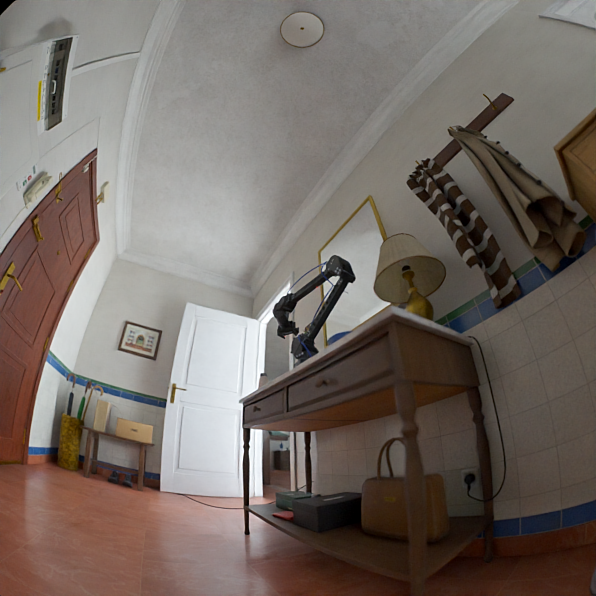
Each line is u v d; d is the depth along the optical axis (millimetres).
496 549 373
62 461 1149
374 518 567
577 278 463
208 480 1857
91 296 2044
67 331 1572
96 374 1922
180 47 984
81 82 583
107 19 374
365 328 622
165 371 2389
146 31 734
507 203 686
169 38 894
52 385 1310
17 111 234
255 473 2136
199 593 335
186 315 2602
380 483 626
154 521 842
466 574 333
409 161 1318
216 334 2686
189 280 3080
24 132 323
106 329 2190
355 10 852
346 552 452
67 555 230
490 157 647
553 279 543
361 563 381
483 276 799
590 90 271
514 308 661
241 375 2606
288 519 794
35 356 1039
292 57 1192
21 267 769
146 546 537
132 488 1394
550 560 187
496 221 773
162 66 1077
